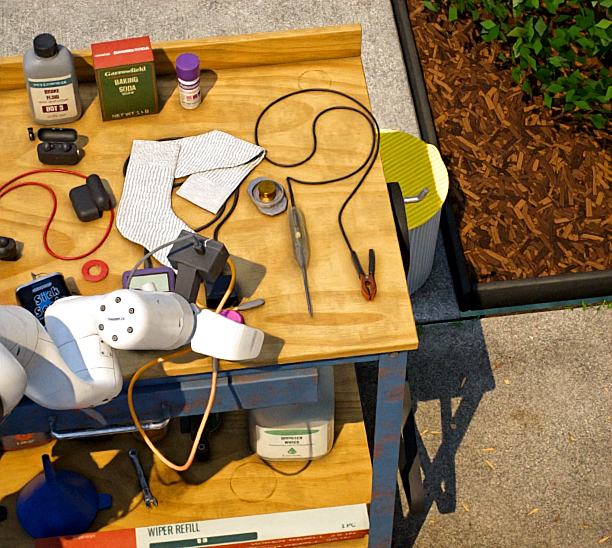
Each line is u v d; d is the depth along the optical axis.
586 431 3.293
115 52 2.538
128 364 2.356
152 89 2.578
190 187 2.529
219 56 2.654
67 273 2.446
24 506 2.916
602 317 3.450
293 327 2.392
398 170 3.346
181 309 2.189
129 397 2.366
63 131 2.555
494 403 3.329
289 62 2.686
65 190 2.535
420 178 3.336
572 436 3.287
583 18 3.312
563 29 3.380
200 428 2.286
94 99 2.641
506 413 3.316
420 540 3.155
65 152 2.539
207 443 2.918
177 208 2.516
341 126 2.611
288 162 2.568
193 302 2.250
